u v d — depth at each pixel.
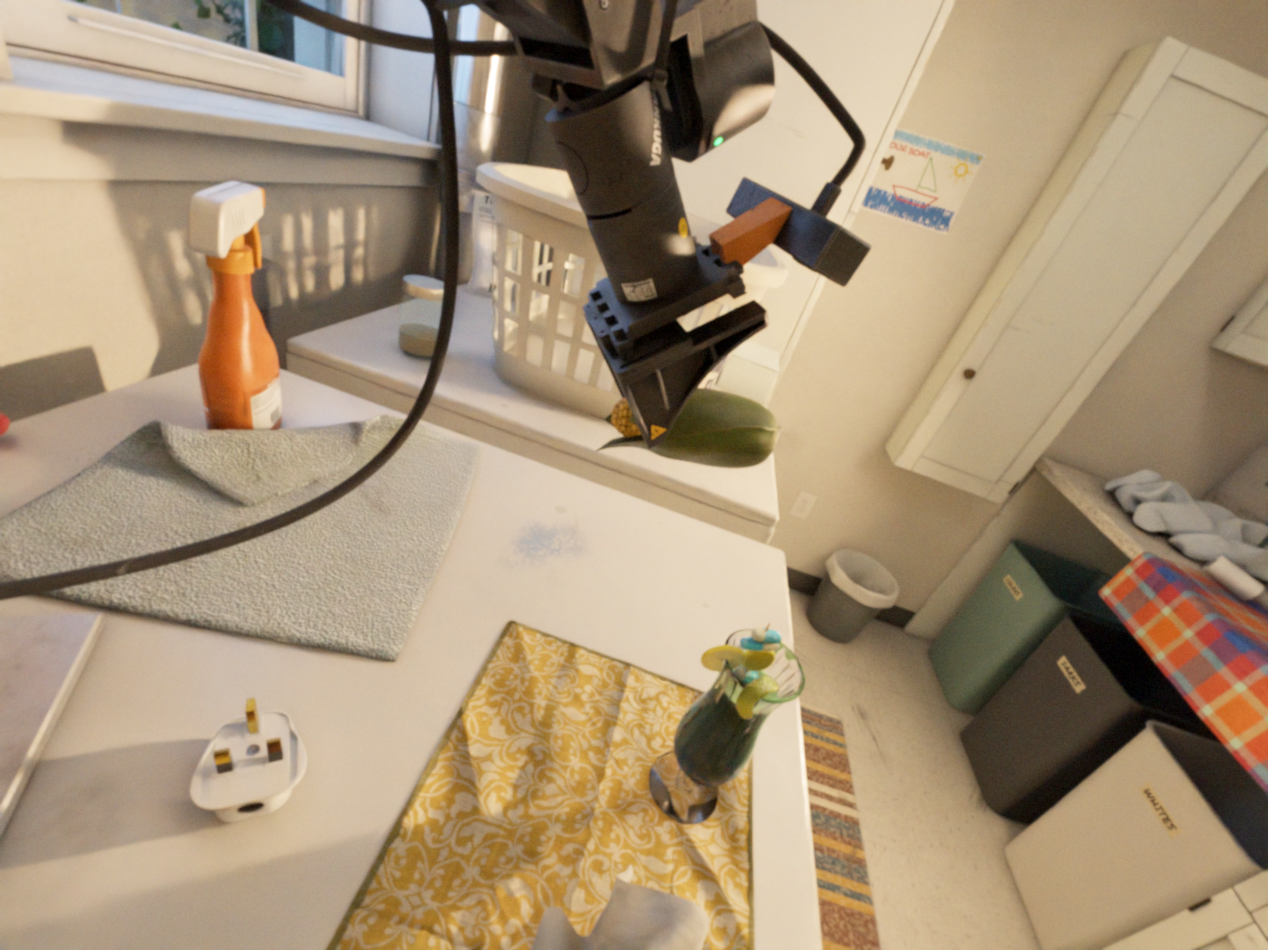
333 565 0.419
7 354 0.551
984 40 1.340
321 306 1.000
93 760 0.271
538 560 0.504
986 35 1.334
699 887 0.311
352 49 1.030
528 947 0.264
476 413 0.729
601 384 0.922
